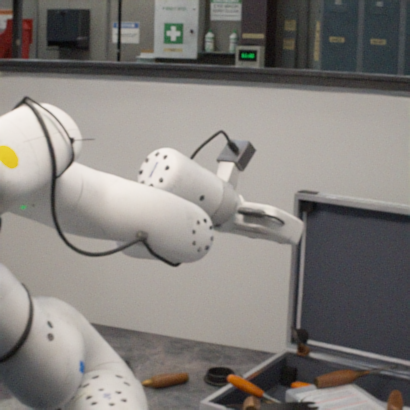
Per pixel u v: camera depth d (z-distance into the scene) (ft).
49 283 7.009
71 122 3.073
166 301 6.642
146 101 6.404
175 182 3.701
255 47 20.875
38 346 2.710
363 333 5.554
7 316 2.674
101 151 6.616
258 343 6.424
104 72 6.379
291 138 6.052
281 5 21.842
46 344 2.729
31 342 2.700
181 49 22.502
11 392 2.768
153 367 6.044
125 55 23.641
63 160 2.935
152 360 6.175
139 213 3.377
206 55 22.796
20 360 2.688
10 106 6.847
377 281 5.445
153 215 3.399
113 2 23.485
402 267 5.337
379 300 5.457
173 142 6.384
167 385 5.690
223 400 5.057
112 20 23.592
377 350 5.516
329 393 5.073
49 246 6.944
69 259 6.895
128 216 3.367
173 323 6.654
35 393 2.725
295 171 6.084
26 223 6.987
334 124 5.921
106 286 6.814
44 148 2.853
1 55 15.063
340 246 5.552
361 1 19.615
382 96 5.764
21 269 7.087
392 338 5.445
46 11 24.275
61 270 6.942
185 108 6.302
